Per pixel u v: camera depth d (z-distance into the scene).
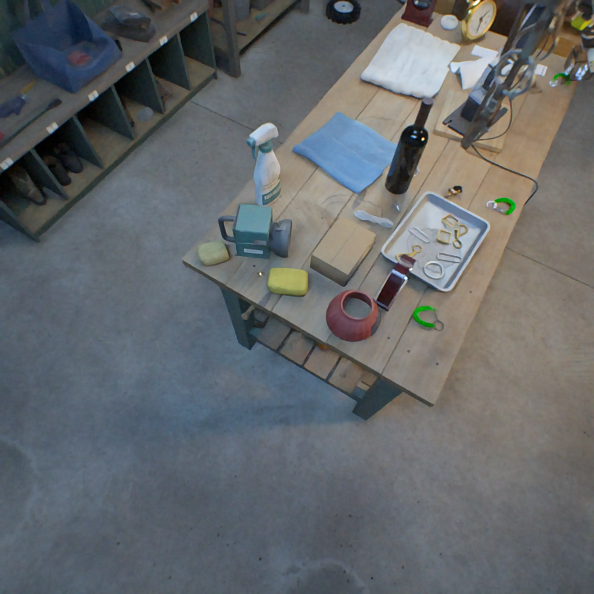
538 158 1.276
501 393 1.739
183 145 2.349
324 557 1.457
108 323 1.842
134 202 2.155
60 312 1.861
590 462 1.622
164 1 2.108
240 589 1.409
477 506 1.542
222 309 1.886
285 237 1.004
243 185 2.225
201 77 2.505
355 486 1.563
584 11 1.146
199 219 2.115
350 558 1.457
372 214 1.162
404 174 1.113
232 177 2.249
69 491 1.533
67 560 1.435
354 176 1.212
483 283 1.068
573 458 1.627
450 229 1.139
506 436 1.659
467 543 1.486
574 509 1.544
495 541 1.491
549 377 1.775
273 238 1.017
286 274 1.021
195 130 2.406
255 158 0.988
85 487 1.540
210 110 2.491
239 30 2.579
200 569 1.432
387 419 1.679
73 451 1.596
